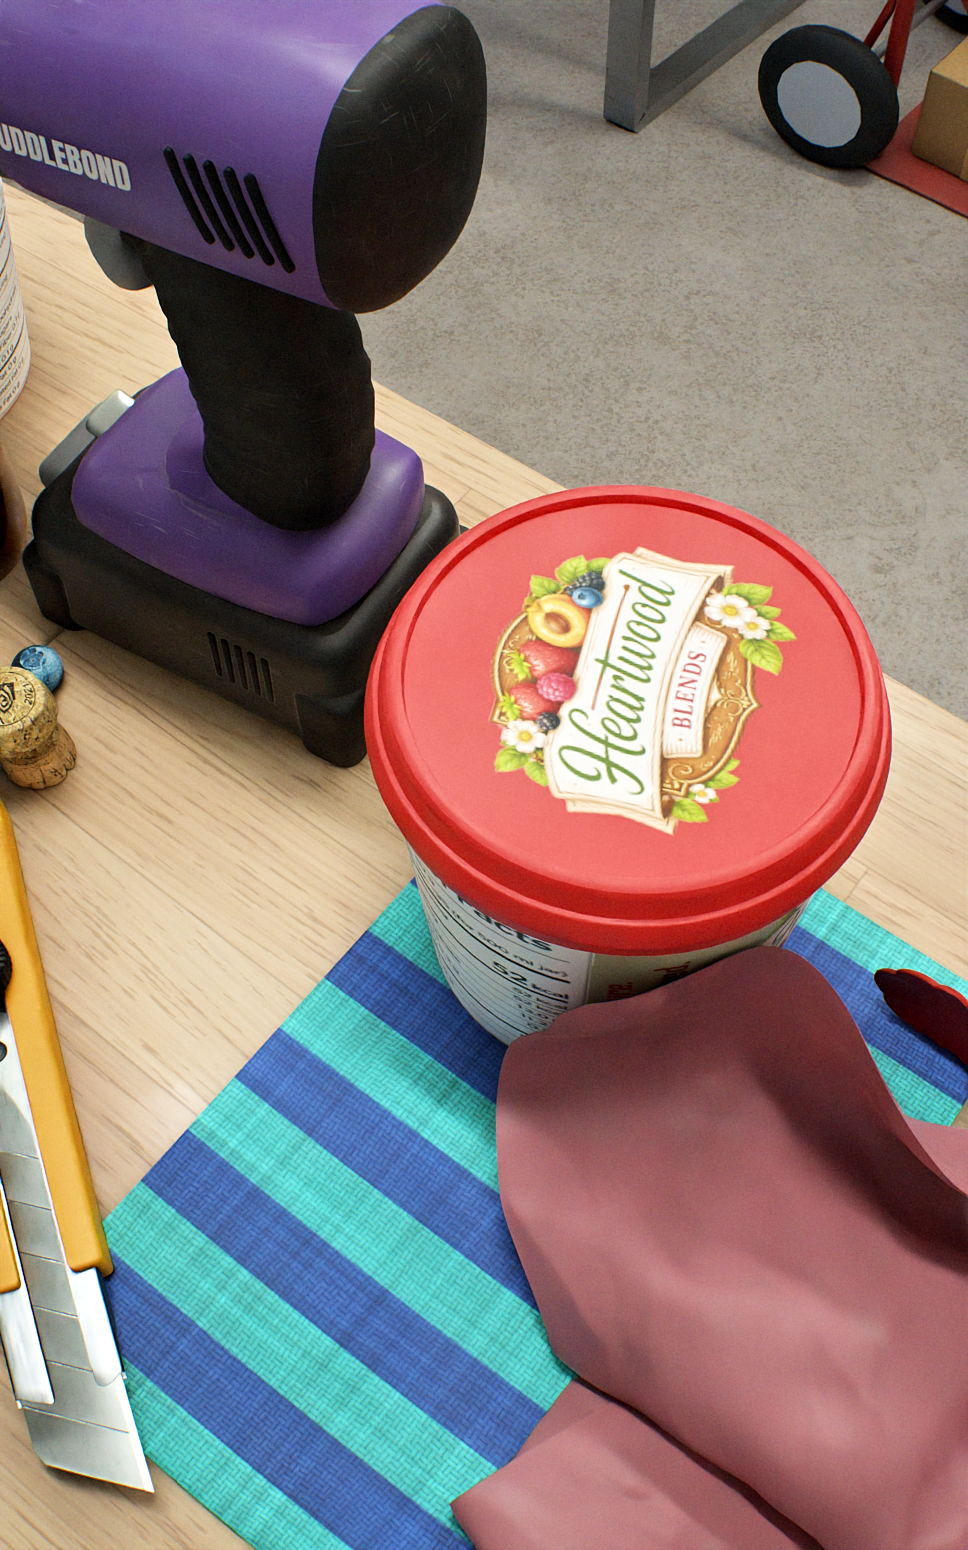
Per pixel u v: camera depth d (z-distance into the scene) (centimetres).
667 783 32.2
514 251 191.9
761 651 34.0
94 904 43.4
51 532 45.0
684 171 200.9
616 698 33.3
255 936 42.9
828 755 32.6
